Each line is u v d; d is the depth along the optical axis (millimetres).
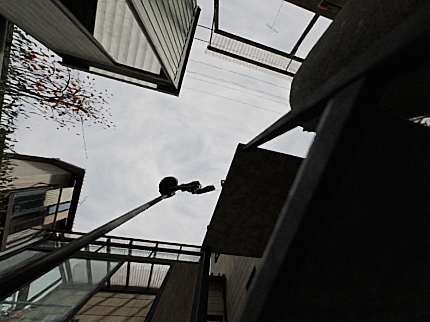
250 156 536
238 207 565
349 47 211
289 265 105
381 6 164
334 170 96
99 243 2131
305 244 103
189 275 1865
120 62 1594
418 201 140
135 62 1623
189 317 1362
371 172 128
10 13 1065
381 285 154
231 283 2955
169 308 1407
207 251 544
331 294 147
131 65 1610
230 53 1752
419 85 197
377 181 130
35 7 970
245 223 581
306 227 101
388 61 78
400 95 220
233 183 546
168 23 1171
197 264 2097
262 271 126
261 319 110
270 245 130
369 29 181
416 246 150
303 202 105
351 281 147
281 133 235
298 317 147
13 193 3245
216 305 2818
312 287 143
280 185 570
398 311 164
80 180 4992
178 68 1571
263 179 558
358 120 91
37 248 1805
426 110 236
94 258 1836
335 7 1289
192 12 1476
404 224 143
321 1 1203
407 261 152
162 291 1569
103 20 1499
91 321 2170
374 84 89
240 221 577
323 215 101
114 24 1519
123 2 1466
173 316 1343
